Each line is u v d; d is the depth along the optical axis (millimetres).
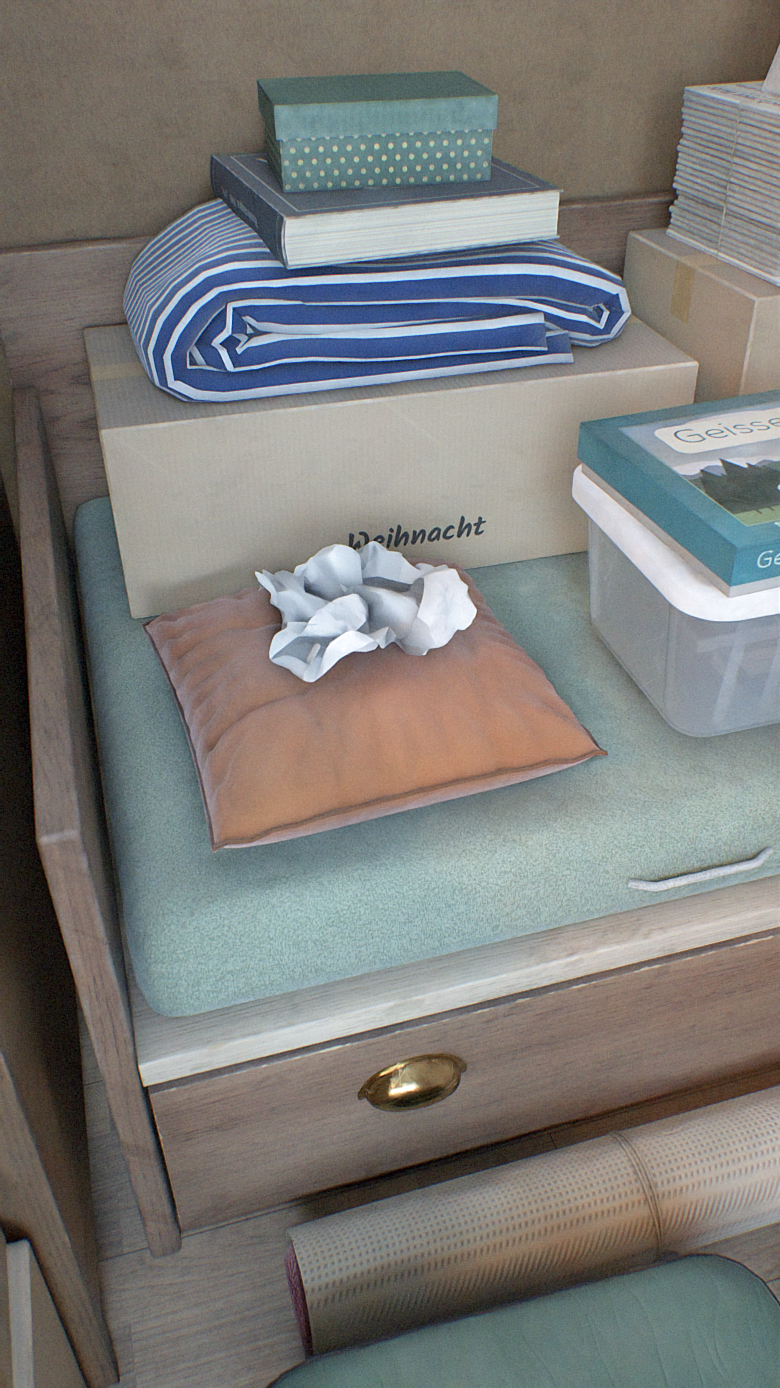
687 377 1245
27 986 890
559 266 1162
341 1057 979
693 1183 1030
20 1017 826
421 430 1195
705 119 1310
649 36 1475
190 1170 1011
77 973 837
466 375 1212
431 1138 1095
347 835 957
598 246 1524
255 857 937
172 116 1369
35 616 980
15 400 1379
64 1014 1104
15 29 1274
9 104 1314
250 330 1124
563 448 1254
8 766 1025
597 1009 1050
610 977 1028
